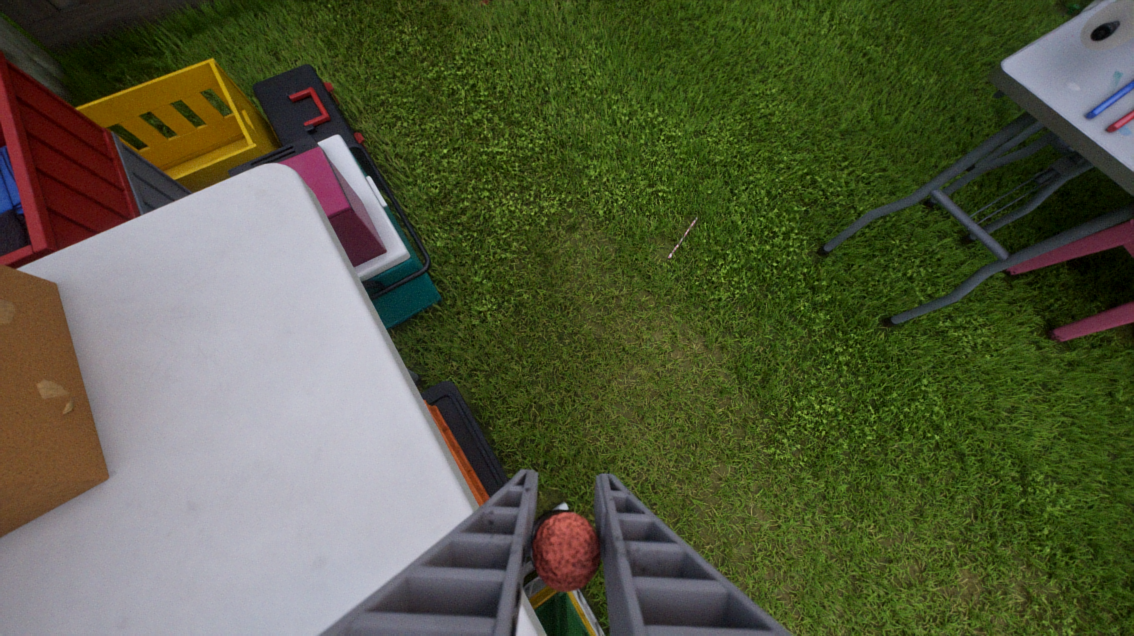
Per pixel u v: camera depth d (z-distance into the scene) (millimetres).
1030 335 1183
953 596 956
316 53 1430
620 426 1059
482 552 77
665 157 1320
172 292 385
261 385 359
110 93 1340
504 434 1028
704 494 1012
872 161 1375
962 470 1051
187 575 310
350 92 1370
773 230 1265
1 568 308
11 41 1192
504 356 1111
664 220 1258
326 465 339
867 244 1263
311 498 331
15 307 336
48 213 506
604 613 906
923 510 1008
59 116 623
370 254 842
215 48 1434
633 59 1495
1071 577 975
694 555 76
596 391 1087
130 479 331
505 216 1257
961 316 1175
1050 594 964
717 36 1549
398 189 1276
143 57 1398
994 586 966
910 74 1496
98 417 346
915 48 1540
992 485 1036
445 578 67
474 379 1065
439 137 1345
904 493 1023
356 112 1369
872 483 1033
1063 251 1108
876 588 954
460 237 1227
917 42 1564
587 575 84
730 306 1175
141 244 400
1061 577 971
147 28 1410
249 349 369
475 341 1098
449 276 1172
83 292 382
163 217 411
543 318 1146
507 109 1386
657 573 78
